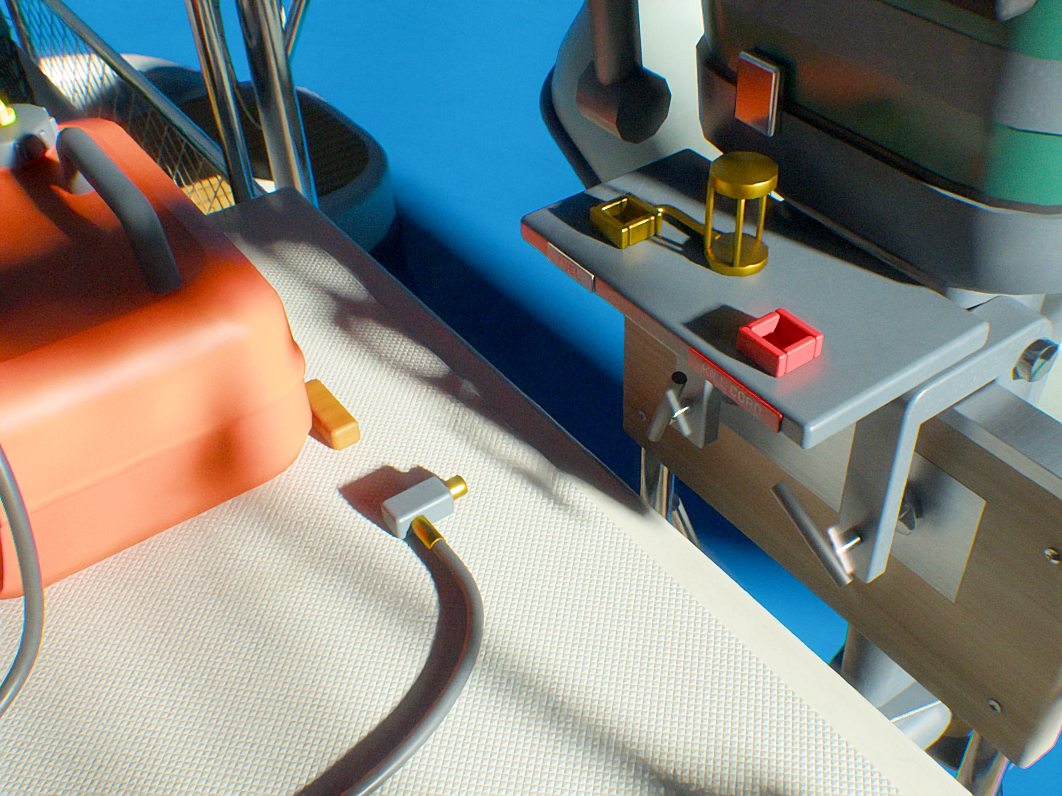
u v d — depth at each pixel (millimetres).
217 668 745
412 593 785
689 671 732
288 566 807
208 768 691
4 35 1516
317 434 907
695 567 797
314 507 848
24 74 1569
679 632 754
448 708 708
